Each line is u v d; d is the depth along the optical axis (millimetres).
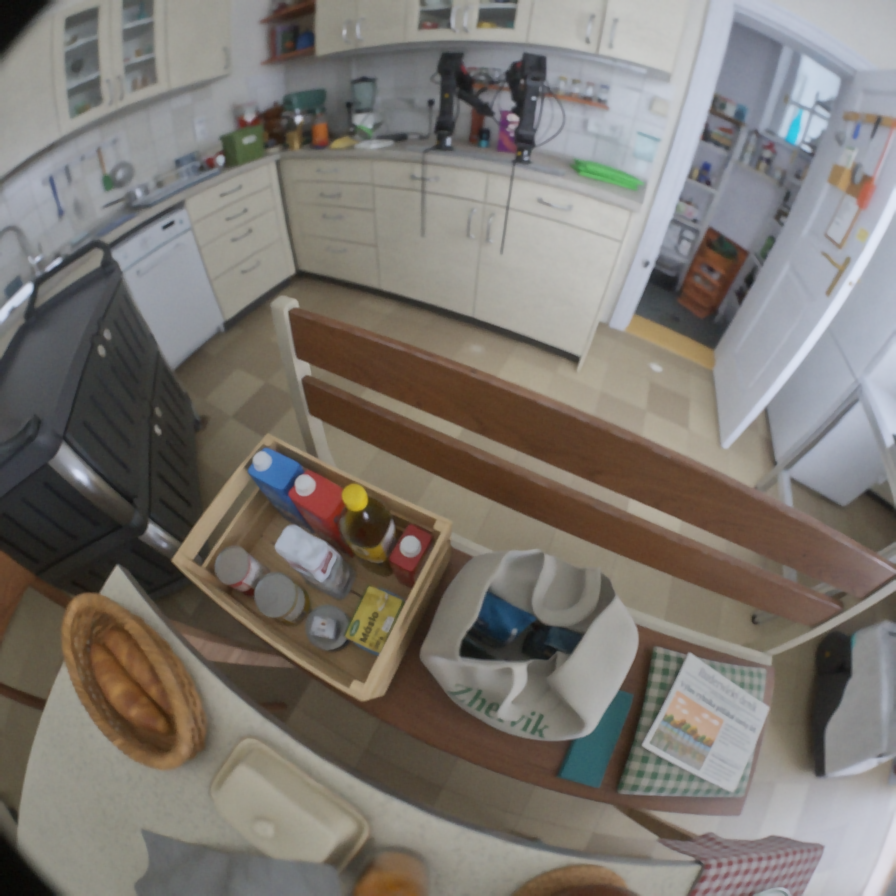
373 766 761
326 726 812
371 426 658
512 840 238
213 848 158
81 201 768
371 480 1328
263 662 699
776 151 1461
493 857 219
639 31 689
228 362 1633
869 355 947
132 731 210
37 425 323
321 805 220
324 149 1356
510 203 1300
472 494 1338
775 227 1790
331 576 545
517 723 454
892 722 452
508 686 481
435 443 613
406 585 651
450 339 1862
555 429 489
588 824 680
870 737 489
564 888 187
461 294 1751
